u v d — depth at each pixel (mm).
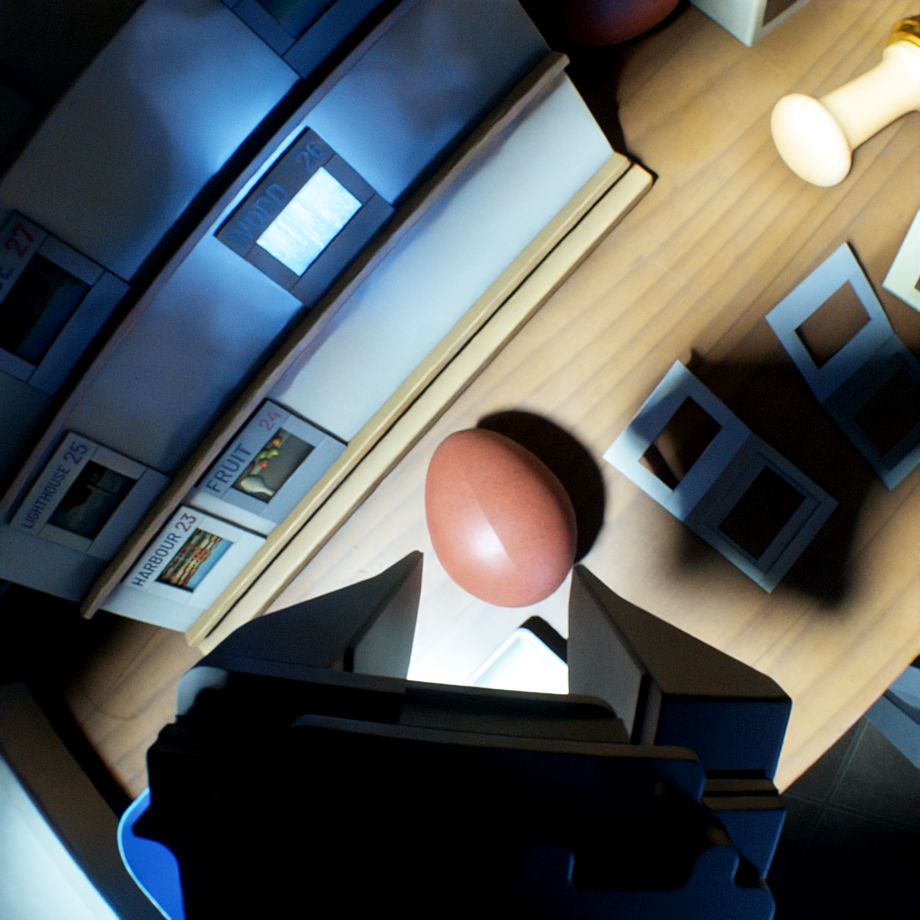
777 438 286
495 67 240
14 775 320
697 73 301
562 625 306
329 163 230
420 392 308
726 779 81
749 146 294
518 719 85
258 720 89
